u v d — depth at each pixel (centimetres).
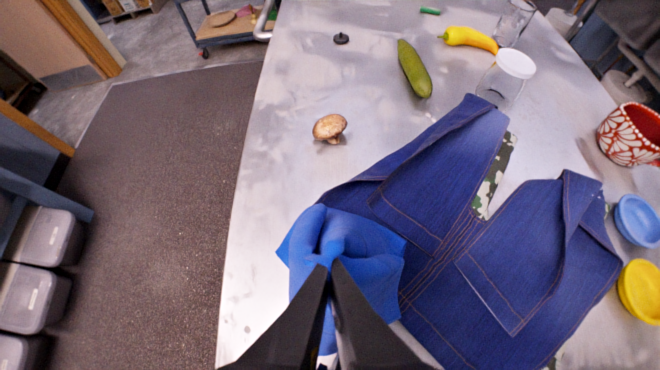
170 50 206.8
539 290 22.5
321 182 31.7
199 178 138.0
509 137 31.4
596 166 30.4
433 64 41.4
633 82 108.0
